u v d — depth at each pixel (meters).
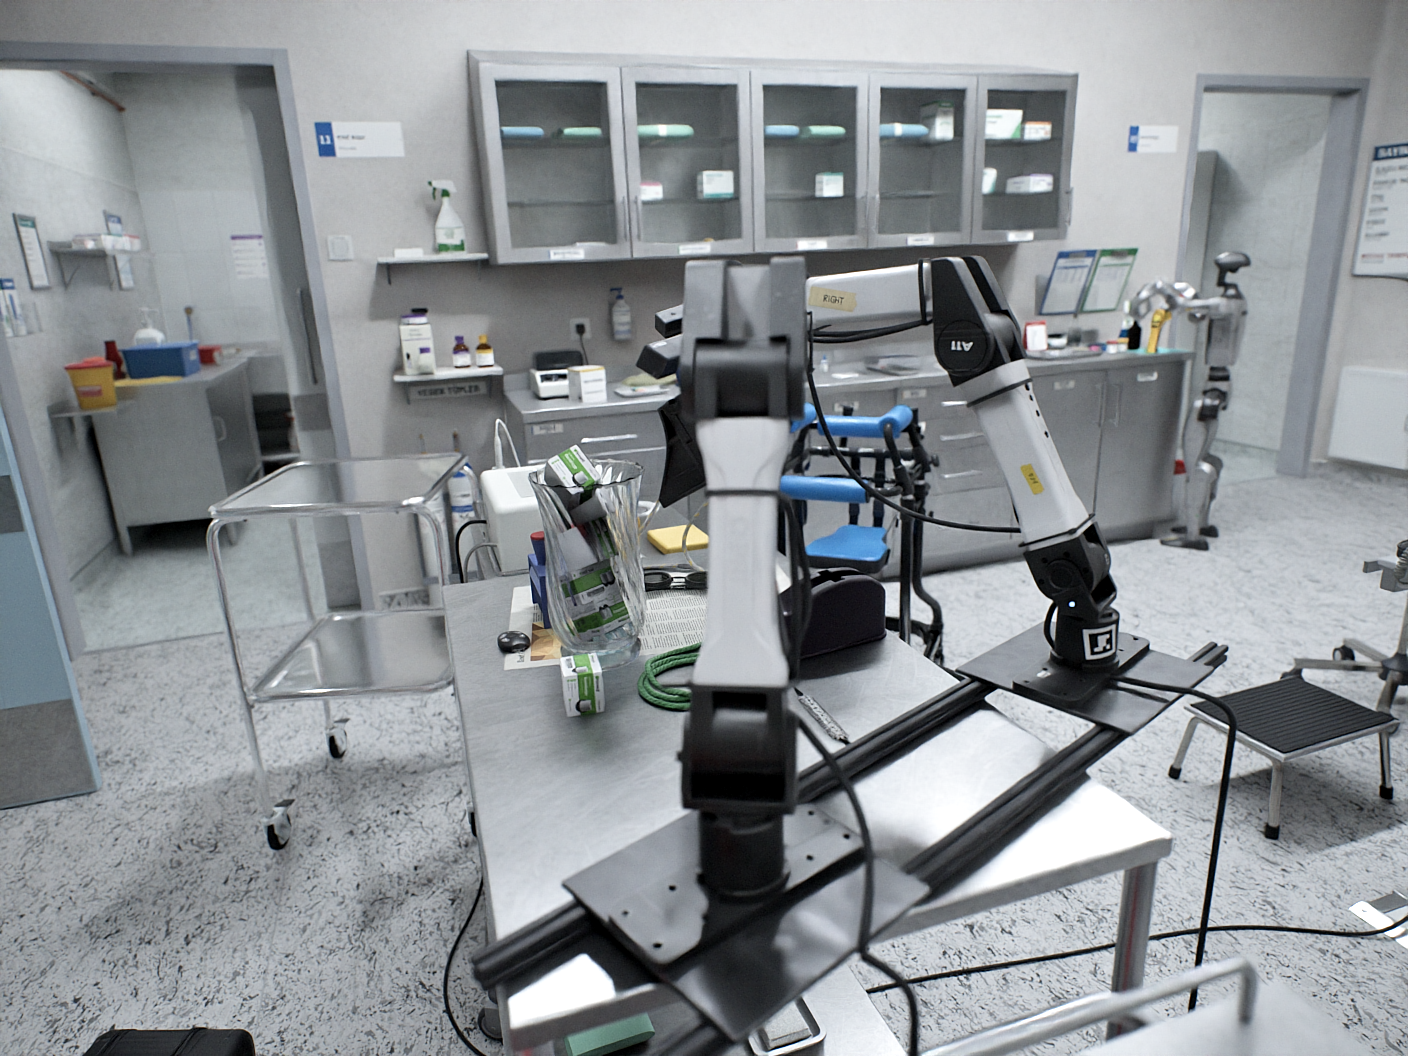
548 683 1.049
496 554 1.626
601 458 3.249
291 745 2.716
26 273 4.004
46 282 4.203
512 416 3.417
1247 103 5.358
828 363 4.052
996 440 0.945
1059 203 3.873
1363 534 4.201
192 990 1.790
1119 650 0.991
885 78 3.477
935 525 3.795
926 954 1.800
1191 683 0.927
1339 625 3.233
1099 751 0.843
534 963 0.623
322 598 3.956
